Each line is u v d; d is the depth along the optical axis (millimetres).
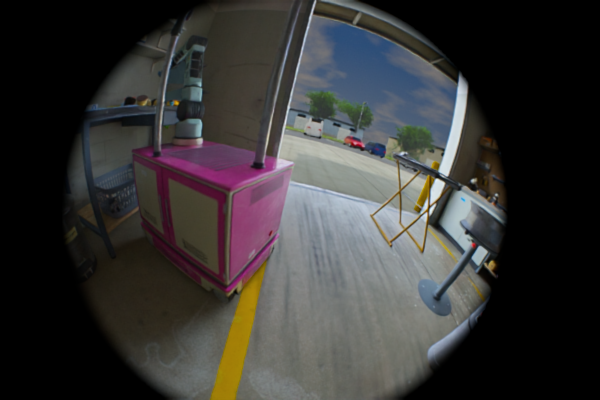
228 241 559
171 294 707
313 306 855
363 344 659
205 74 1760
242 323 692
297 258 1181
